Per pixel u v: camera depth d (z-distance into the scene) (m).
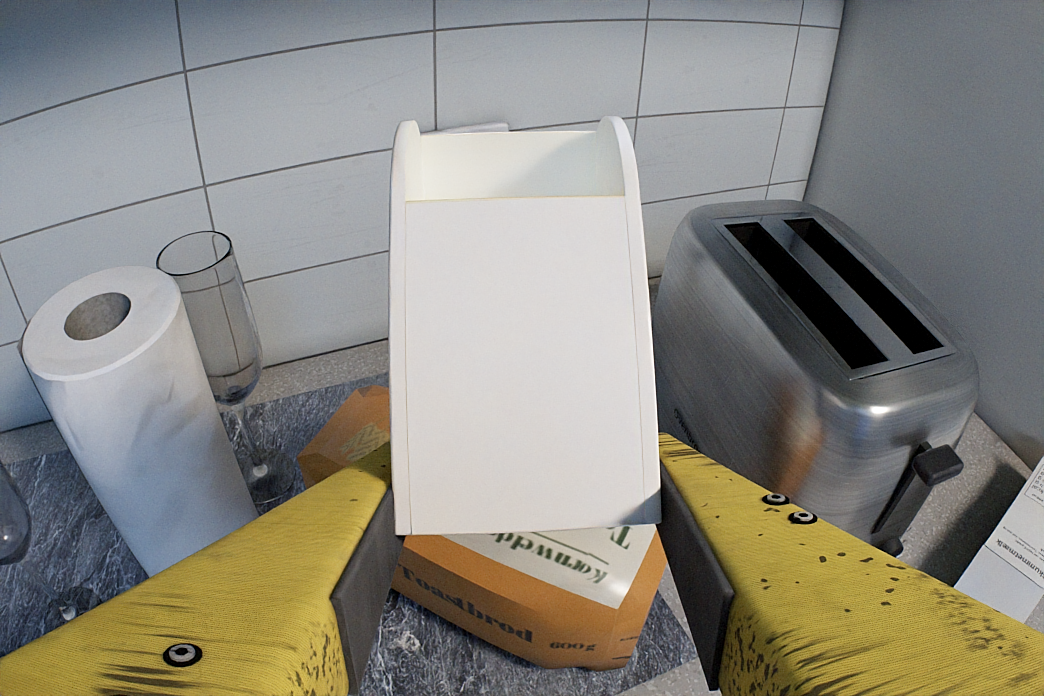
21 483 0.487
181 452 0.352
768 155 0.738
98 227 0.480
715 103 0.664
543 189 0.148
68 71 0.397
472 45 0.530
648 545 0.378
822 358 0.379
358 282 0.624
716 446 0.471
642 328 0.110
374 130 0.542
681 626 0.438
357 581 0.079
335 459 0.411
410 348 0.108
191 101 0.459
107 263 0.501
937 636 0.054
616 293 0.111
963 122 0.553
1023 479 0.536
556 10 0.538
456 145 0.141
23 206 0.436
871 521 0.405
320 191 0.554
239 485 0.424
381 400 0.458
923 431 0.361
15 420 0.536
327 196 0.560
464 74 0.544
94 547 0.450
